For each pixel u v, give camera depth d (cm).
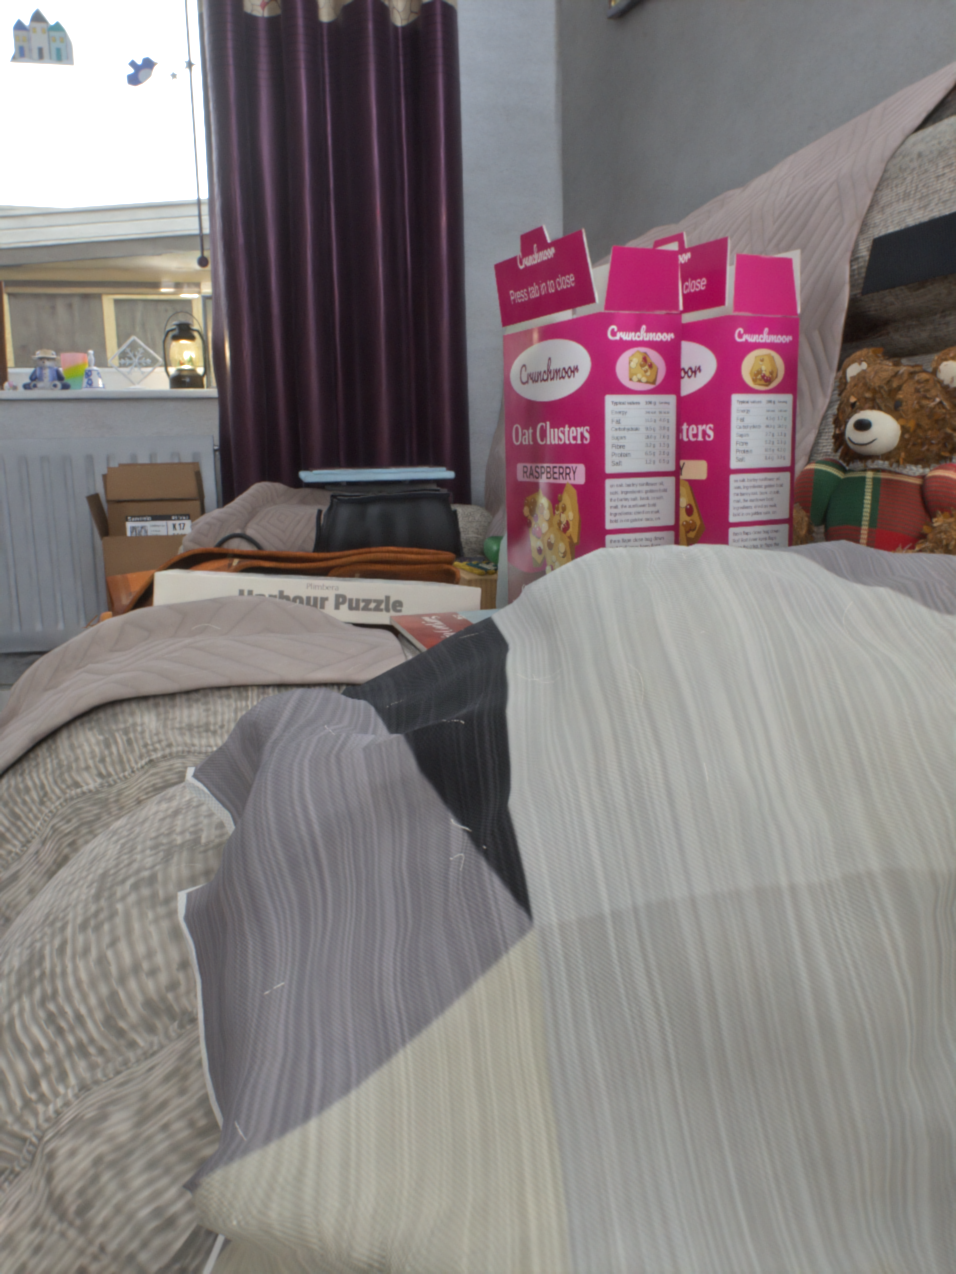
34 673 73.9
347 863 29.4
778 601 30.8
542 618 33.6
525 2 281.4
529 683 31.2
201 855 36.4
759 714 27.5
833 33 154.8
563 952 26.1
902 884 24.6
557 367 66.9
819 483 76.2
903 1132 24.3
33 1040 33.4
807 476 76.8
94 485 270.8
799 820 25.9
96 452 268.6
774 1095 24.4
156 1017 32.8
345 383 286.1
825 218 102.8
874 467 73.4
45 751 59.9
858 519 73.8
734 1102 24.6
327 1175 24.3
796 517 76.6
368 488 257.3
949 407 69.8
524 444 72.3
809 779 26.6
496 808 28.3
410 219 283.2
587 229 272.4
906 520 71.8
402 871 28.7
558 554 69.2
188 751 58.4
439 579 105.2
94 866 39.9
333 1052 26.4
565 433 66.8
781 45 169.8
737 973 24.6
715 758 26.7
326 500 241.2
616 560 33.7
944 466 69.8
